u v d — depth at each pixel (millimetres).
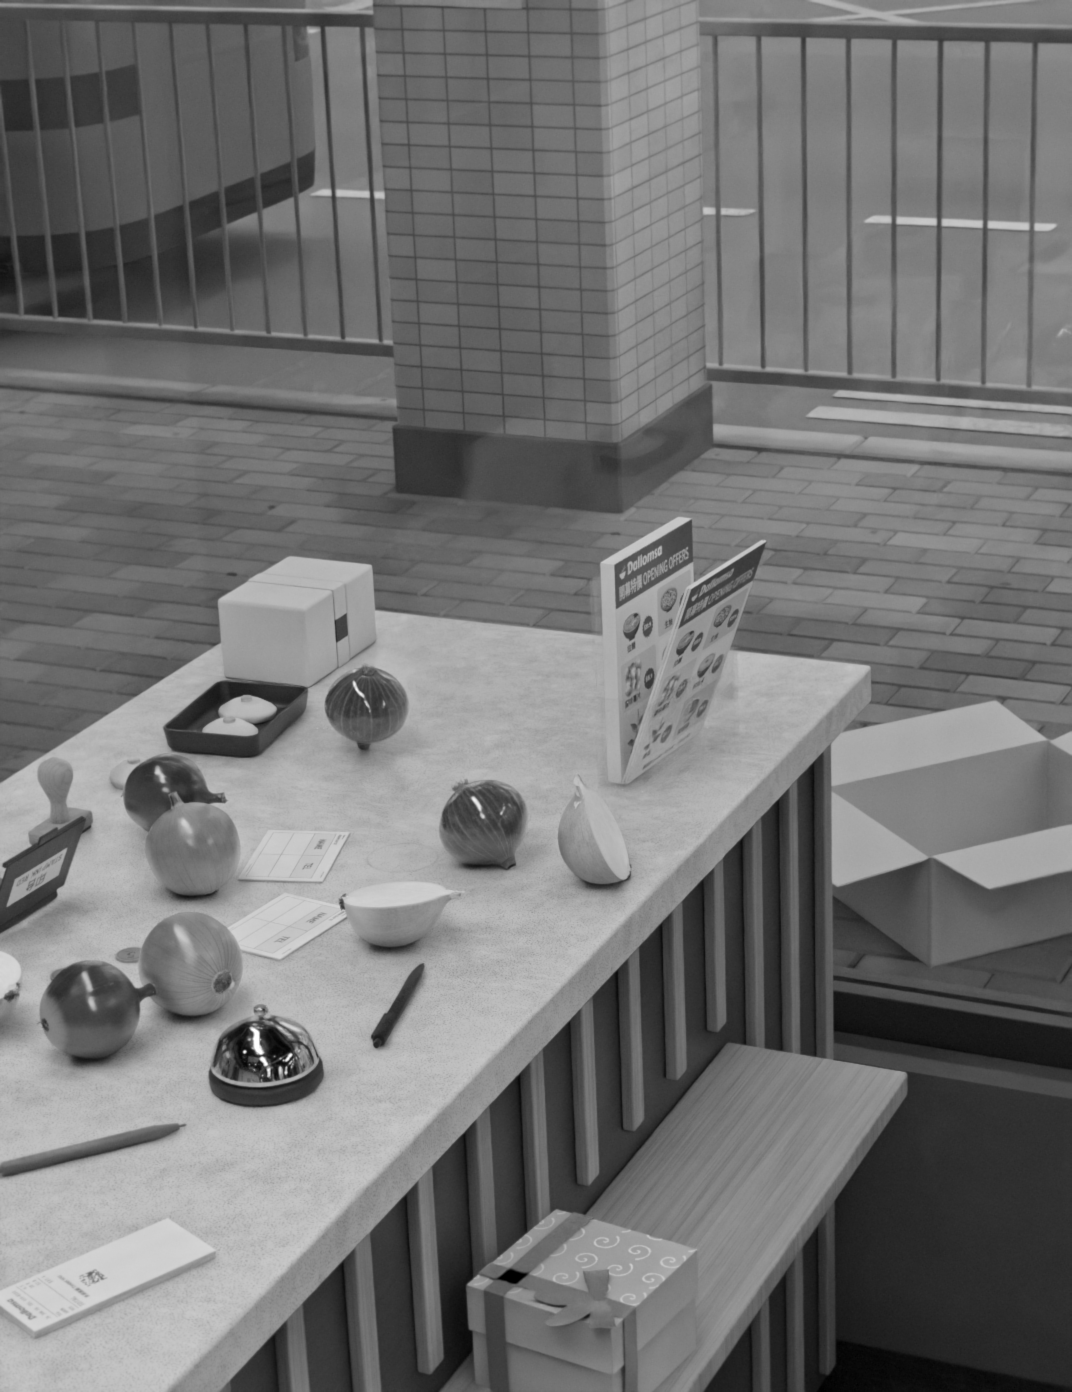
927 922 4372
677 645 2631
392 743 2824
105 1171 2079
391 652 3065
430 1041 2244
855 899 4573
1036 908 4440
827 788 2975
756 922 2822
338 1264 2021
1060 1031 3132
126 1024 2215
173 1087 2192
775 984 2932
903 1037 3214
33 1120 2153
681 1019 2664
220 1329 1884
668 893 2519
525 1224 2418
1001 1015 3159
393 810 2670
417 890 2401
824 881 3002
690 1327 2318
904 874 4411
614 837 2510
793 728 2818
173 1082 2199
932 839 4709
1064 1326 3183
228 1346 1889
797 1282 3068
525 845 2584
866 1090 2715
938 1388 3273
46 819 2640
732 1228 2499
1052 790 4758
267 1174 2066
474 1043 2238
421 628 3132
